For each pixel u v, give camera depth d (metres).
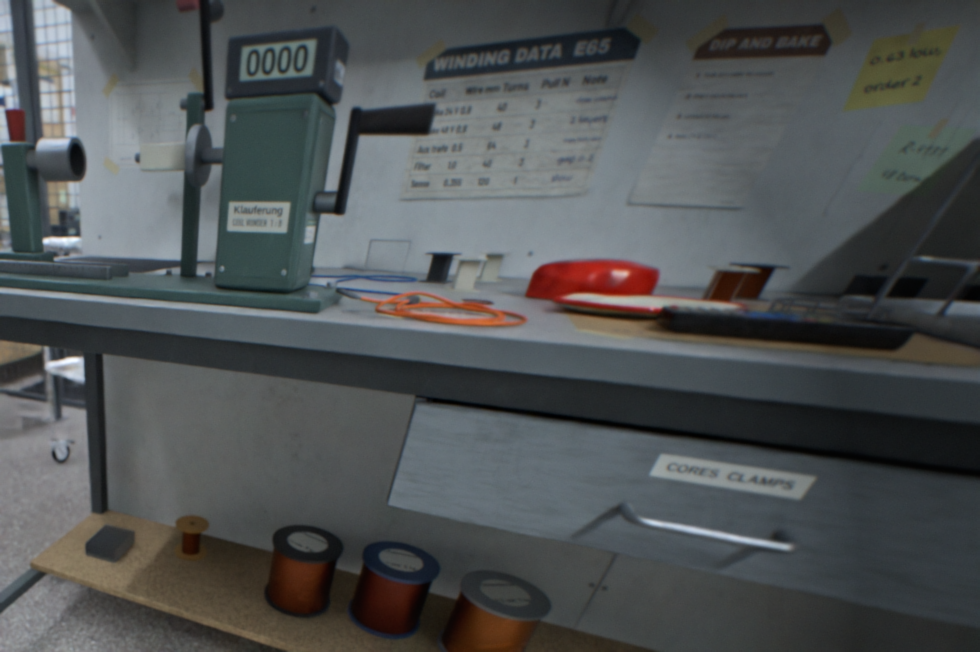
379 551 1.198
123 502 1.698
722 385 0.447
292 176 0.564
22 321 0.777
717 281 0.701
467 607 1.078
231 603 1.290
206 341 0.670
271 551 1.492
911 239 0.779
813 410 0.463
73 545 1.503
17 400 3.305
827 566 0.496
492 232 0.981
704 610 1.132
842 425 0.459
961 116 0.714
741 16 0.752
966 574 0.458
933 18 0.689
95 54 1.125
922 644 1.001
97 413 1.482
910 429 0.443
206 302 0.642
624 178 0.876
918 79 0.714
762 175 0.812
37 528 1.979
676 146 0.834
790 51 0.748
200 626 1.524
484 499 0.599
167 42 1.060
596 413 0.531
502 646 1.058
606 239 0.919
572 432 0.533
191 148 0.611
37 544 1.884
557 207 0.927
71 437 2.778
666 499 0.525
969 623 0.472
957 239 0.762
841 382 0.416
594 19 0.811
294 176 0.563
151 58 1.085
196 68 1.059
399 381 0.595
